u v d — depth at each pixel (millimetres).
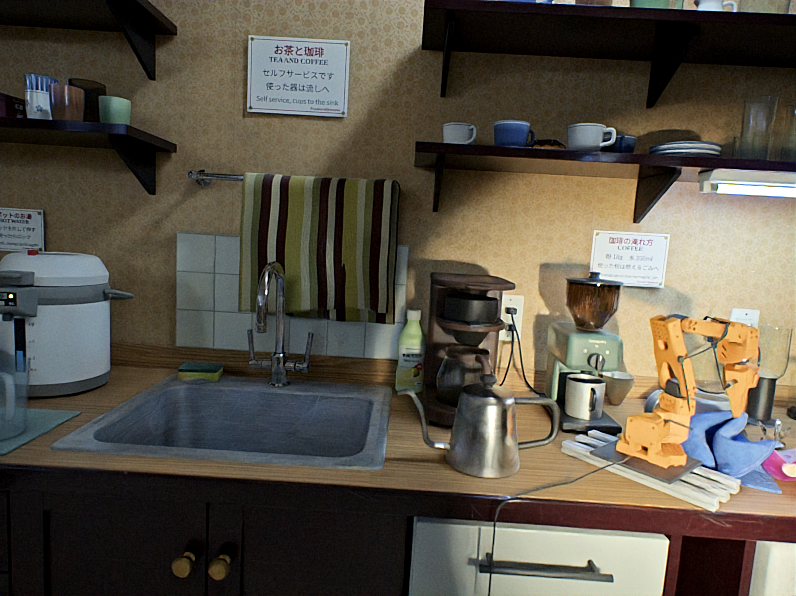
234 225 1340
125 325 1378
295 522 843
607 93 1281
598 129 1098
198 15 1280
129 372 1319
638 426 885
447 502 785
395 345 1357
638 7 1032
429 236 1332
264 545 857
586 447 947
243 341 1365
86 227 1349
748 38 1100
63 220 1348
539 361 1365
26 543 857
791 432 1165
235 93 1300
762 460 878
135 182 1332
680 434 925
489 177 1311
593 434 1022
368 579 860
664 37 1117
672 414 920
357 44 1280
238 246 1335
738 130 1285
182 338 1367
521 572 778
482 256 1336
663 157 1065
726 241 1318
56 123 1084
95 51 1296
